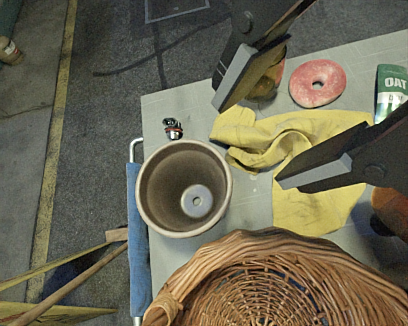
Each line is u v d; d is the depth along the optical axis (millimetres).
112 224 1263
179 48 1736
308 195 292
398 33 385
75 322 1045
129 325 1051
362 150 58
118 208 1295
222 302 265
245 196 319
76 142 1539
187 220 299
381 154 54
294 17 66
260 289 262
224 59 82
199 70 1611
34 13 2300
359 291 215
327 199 274
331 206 274
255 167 315
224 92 87
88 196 1358
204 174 304
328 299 243
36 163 1523
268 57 77
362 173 61
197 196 324
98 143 1504
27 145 1601
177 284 163
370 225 275
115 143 1480
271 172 326
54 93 1770
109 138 1505
